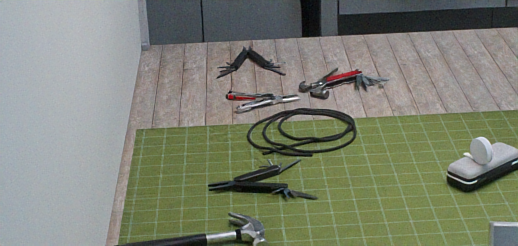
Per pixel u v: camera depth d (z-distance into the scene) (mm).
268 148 2197
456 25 3716
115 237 1910
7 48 1159
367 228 1904
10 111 1158
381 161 2147
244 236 1865
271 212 1971
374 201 1995
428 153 2173
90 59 1814
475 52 2693
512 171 2086
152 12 3125
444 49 2721
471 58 2656
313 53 2730
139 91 2538
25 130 1234
